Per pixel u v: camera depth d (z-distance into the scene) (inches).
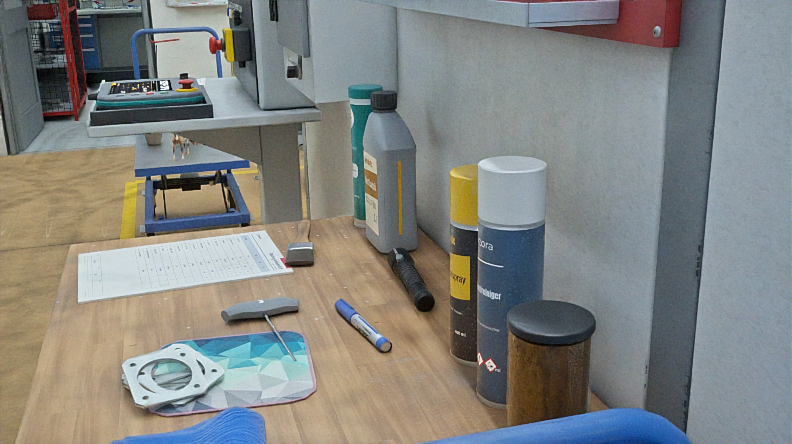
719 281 25.61
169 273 47.94
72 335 40.42
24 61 260.12
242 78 83.97
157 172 144.58
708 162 25.58
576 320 27.90
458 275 35.47
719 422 26.34
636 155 29.41
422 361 36.91
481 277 31.93
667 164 27.58
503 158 31.89
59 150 245.19
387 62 57.18
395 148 48.49
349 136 74.92
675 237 27.57
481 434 22.53
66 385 35.57
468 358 36.27
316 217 96.79
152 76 244.23
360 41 56.26
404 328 40.27
